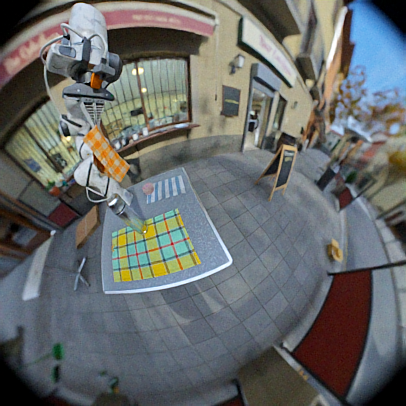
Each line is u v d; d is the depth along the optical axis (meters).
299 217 1.204
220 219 1.262
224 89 1.026
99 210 1.292
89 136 0.089
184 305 0.602
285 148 0.857
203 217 0.466
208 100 1.170
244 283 0.751
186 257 0.350
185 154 1.930
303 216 1.207
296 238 0.989
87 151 0.195
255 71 0.650
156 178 0.653
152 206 0.503
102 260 0.266
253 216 1.275
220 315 0.525
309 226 1.067
